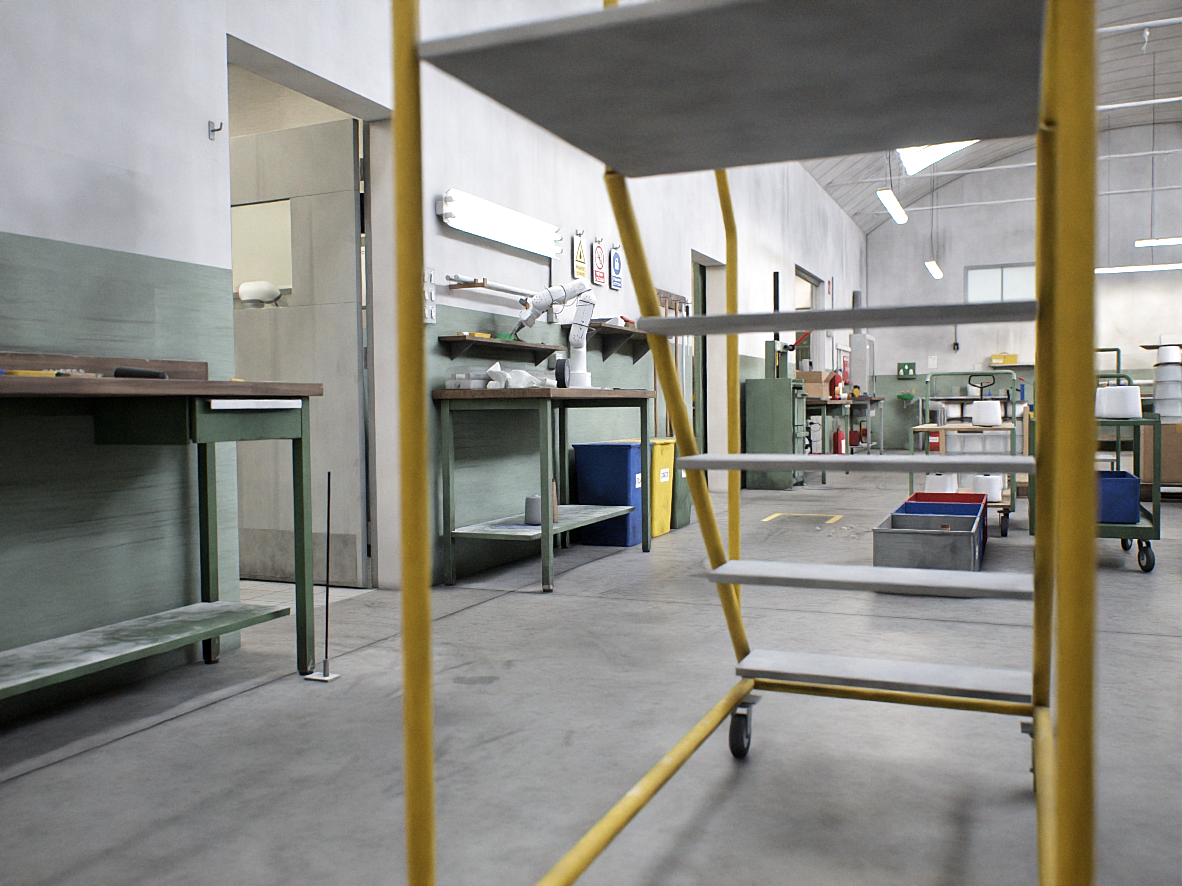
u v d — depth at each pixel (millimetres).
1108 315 16191
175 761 2358
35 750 2447
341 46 4000
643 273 1706
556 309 5762
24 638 2728
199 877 1769
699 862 1803
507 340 4977
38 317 2766
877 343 17609
